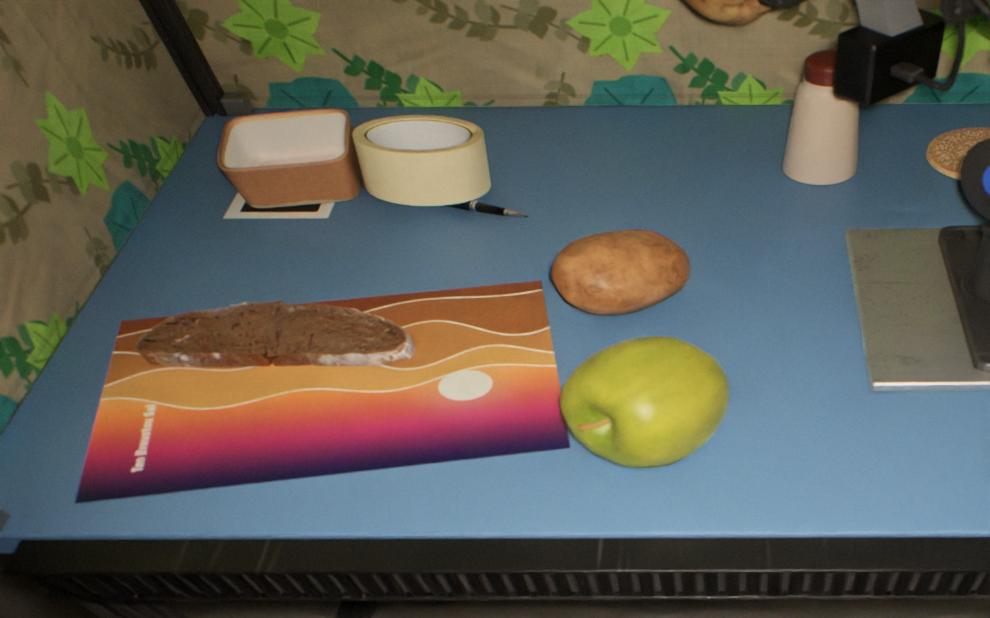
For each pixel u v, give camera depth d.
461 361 0.663
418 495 0.588
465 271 0.727
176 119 0.827
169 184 0.805
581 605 1.392
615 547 0.565
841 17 0.803
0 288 0.625
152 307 0.703
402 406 0.636
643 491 0.589
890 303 0.685
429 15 0.802
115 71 0.744
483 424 0.625
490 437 0.618
